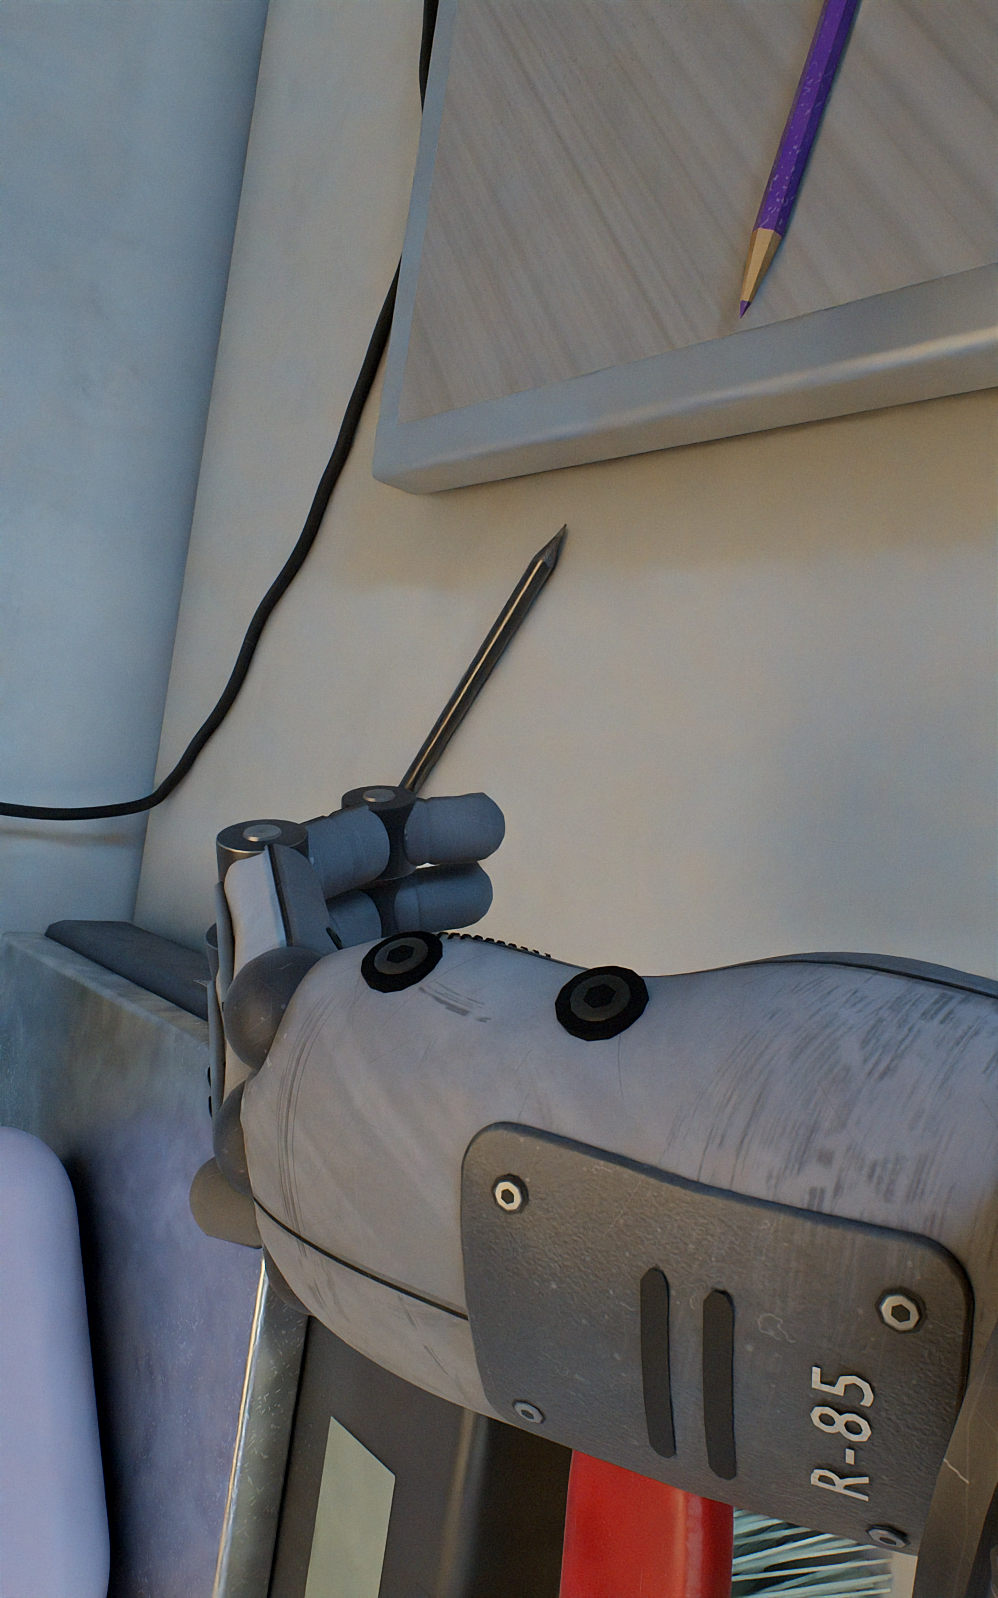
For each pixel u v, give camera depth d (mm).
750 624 285
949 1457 64
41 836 523
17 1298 342
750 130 268
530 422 318
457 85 365
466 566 376
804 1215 78
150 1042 363
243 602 493
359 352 444
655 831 301
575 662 332
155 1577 321
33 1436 325
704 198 277
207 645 514
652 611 311
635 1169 84
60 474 513
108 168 516
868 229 240
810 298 250
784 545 280
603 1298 87
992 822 233
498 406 330
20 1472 319
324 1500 296
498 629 350
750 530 289
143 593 546
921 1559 65
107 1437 353
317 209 483
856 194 244
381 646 409
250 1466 300
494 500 369
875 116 242
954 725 242
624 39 306
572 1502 223
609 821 314
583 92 317
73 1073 406
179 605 559
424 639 389
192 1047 342
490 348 335
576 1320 89
